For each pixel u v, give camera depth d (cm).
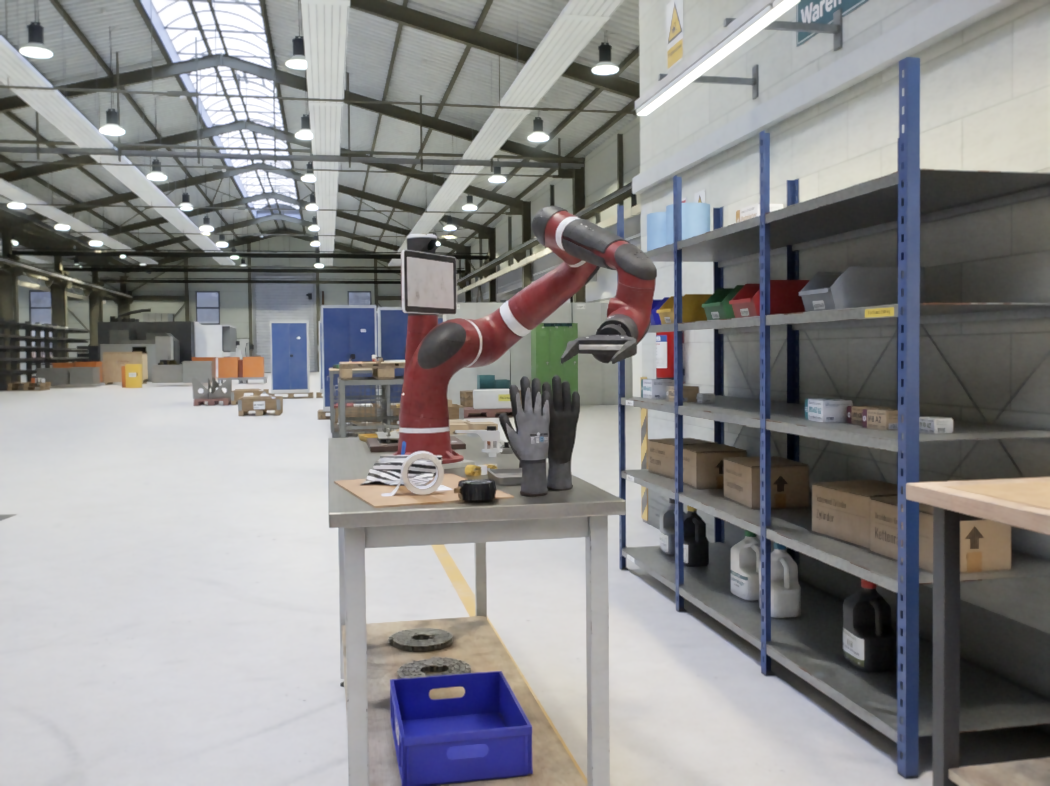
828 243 421.0
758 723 311.7
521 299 262.9
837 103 415.2
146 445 1298.3
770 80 476.8
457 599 472.1
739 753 288.7
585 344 203.7
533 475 205.5
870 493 318.8
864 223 379.0
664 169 610.1
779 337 472.1
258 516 720.0
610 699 334.5
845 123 409.1
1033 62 300.4
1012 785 219.8
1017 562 294.0
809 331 442.7
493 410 1765.8
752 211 393.2
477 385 1920.5
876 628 324.4
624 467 532.8
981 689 306.6
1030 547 305.3
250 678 360.2
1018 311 306.1
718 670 363.6
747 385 509.1
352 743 191.6
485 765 220.3
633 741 298.4
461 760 219.1
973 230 329.5
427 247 264.1
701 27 562.2
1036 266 300.6
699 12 564.8
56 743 301.6
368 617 441.6
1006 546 283.7
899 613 271.5
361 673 191.5
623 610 448.9
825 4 423.1
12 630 426.8
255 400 1892.3
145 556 581.0
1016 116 308.1
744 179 508.3
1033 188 298.7
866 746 292.8
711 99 549.6
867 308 285.4
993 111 318.7
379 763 230.7
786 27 406.7
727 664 370.4
